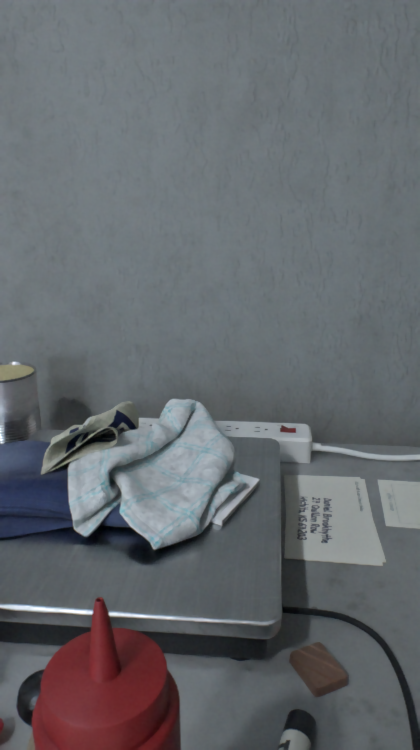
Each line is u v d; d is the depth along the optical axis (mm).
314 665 433
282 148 759
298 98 738
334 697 415
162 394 884
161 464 594
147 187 790
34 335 873
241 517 540
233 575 462
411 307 808
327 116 742
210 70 737
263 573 464
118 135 772
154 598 437
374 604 505
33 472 585
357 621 473
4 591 444
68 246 826
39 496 526
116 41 737
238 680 430
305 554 568
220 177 777
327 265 801
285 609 471
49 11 733
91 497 510
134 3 721
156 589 446
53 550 493
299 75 730
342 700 413
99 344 868
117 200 799
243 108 748
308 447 743
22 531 514
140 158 779
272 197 779
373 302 811
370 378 846
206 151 769
